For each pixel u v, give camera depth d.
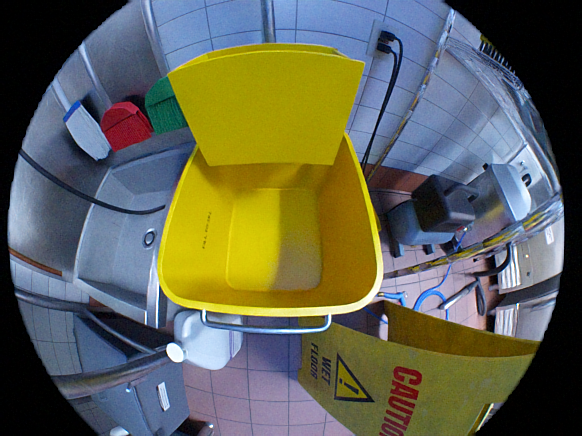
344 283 0.322
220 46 0.199
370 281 0.229
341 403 0.204
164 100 0.264
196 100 0.157
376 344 0.191
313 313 0.200
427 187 0.377
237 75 0.134
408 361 0.128
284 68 0.130
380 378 0.156
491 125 0.194
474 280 0.538
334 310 0.201
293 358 0.462
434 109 0.291
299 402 0.386
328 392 0.256
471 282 0.535
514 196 0.175
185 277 0.275
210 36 0.165
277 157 0.278
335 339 0.295
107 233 0.482
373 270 0.232
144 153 0.477
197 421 0.300
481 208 0.353
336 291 0.326
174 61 0.199
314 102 0.175
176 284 0.234
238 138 0.233
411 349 0.133
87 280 0.330
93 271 0.375
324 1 0.090
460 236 0.494
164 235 0.236
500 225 0.268
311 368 0.359
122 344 0.235
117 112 0.224
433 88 0.226
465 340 0.106
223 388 0.398
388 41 0.152
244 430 0.309
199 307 0.197
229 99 0.166
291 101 0.175
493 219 0.297
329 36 0.184
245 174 0.531
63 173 0.194
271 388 0.411
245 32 0.174
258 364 0.450
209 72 0.123
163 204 0.636
